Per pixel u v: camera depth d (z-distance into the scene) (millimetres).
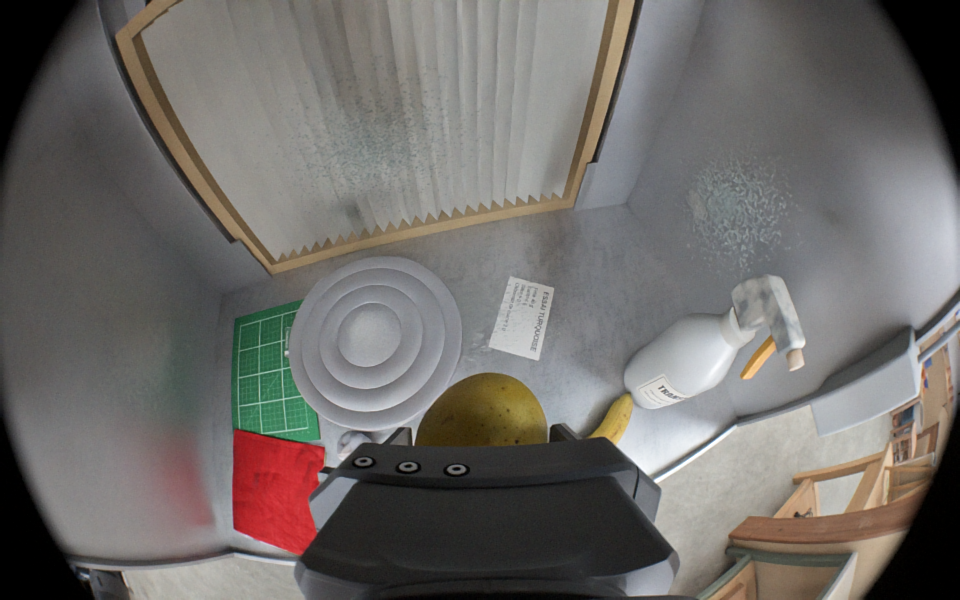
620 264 517
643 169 511
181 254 358
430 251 527
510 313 467
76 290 122
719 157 327
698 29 252
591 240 543
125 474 130
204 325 405
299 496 314
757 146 254
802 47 115
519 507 63
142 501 136
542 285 493
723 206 348
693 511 923
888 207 82
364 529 52
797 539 391
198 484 259
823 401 161
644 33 270
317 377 304
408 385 304
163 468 204
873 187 98
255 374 402
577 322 460
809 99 145
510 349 438
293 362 312
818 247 199
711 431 358
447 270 507
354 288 363
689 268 456
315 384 300
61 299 93
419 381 307
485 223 560
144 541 98
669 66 317
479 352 437
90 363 132
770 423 1080
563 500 64
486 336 449
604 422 358
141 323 245
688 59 301
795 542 391
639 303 477
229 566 699
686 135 376
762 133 238
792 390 251
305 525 292
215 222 353
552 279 499
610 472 74
